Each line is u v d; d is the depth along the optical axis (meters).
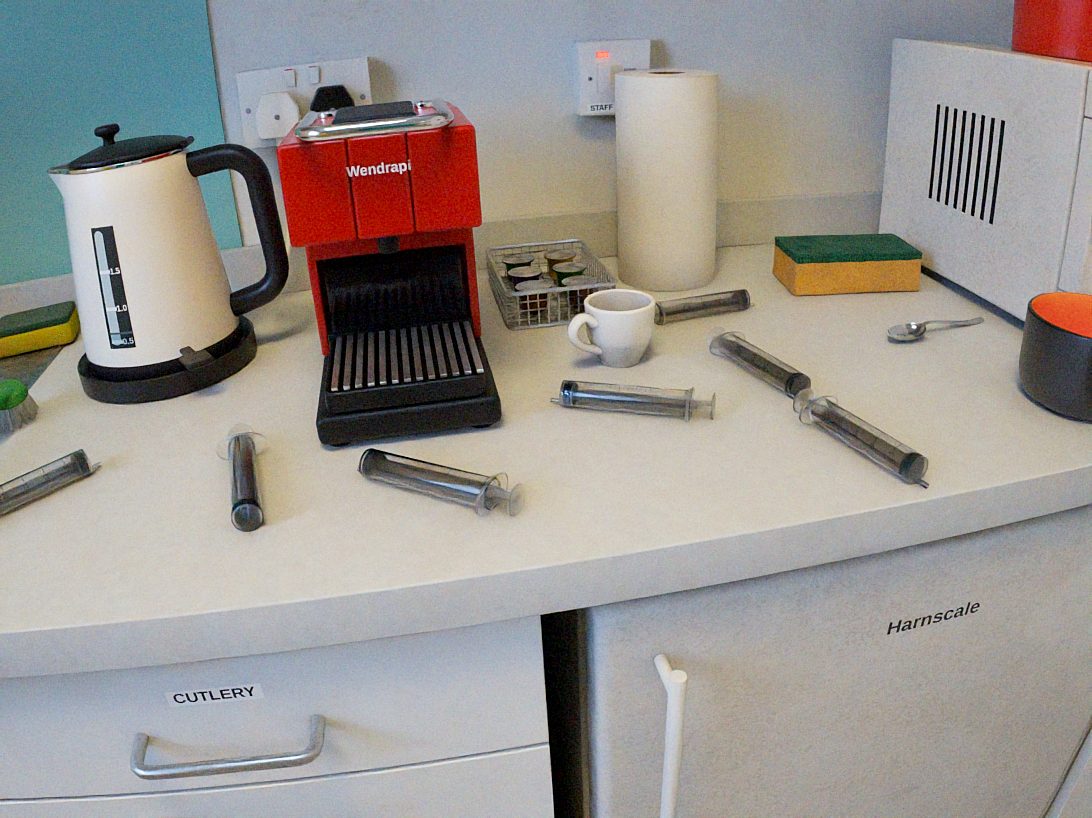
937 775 0.727
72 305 0.877
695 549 0.503
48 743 0.511
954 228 0.849
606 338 0.706
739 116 0.989
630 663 0.565
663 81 0.797
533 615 0.502
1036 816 0.833
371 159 0.557
